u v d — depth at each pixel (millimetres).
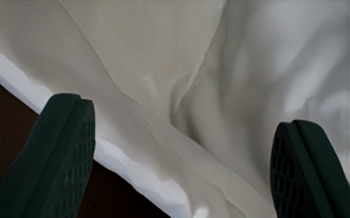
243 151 316
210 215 195
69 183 79
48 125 84
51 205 68
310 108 289
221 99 362
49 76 151
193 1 401
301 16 322
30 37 156
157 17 382
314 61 298
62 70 161
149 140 180
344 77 275
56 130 83
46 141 79
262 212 253
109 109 169
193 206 192
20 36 149
